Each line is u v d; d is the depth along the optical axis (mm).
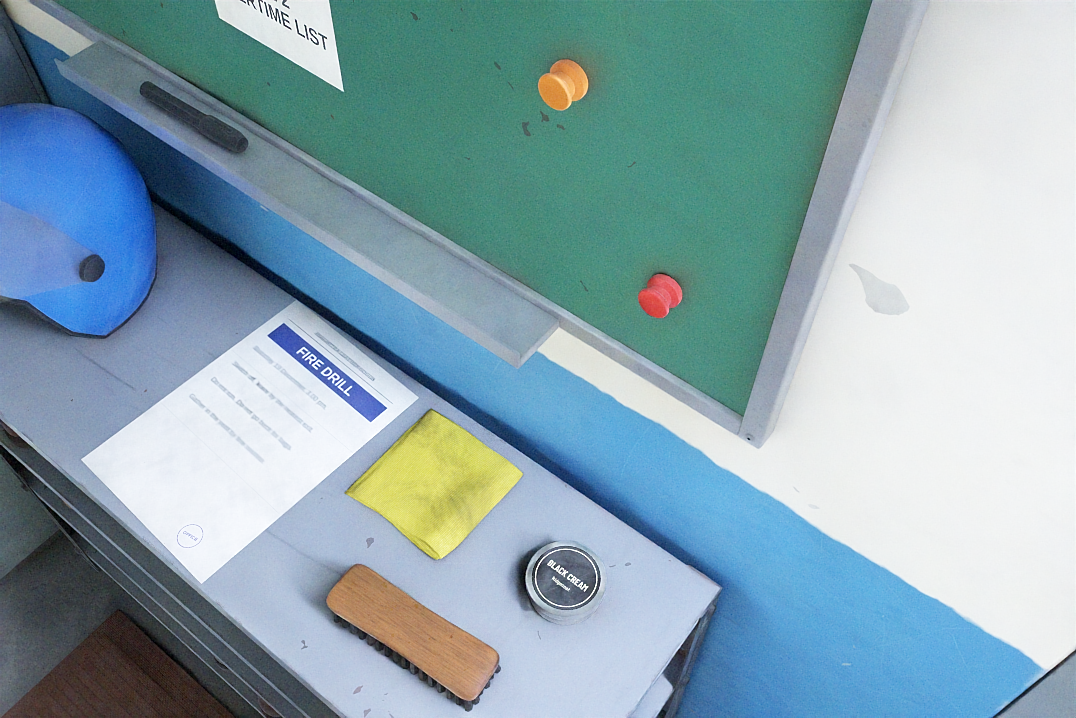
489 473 1045
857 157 528
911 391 653
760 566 936
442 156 790
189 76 982
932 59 491
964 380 617
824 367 693
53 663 1674
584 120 655
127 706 1628
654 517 1009
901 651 875
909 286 596
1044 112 472
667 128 612
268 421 1100
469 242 850
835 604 894
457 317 820
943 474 687
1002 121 489
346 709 918
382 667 941
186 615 1409
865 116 508
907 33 468
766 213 605
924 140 524
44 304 1054
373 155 857
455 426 1091
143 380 1133
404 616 925
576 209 724
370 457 1074
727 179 608
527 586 955
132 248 1113
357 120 836
